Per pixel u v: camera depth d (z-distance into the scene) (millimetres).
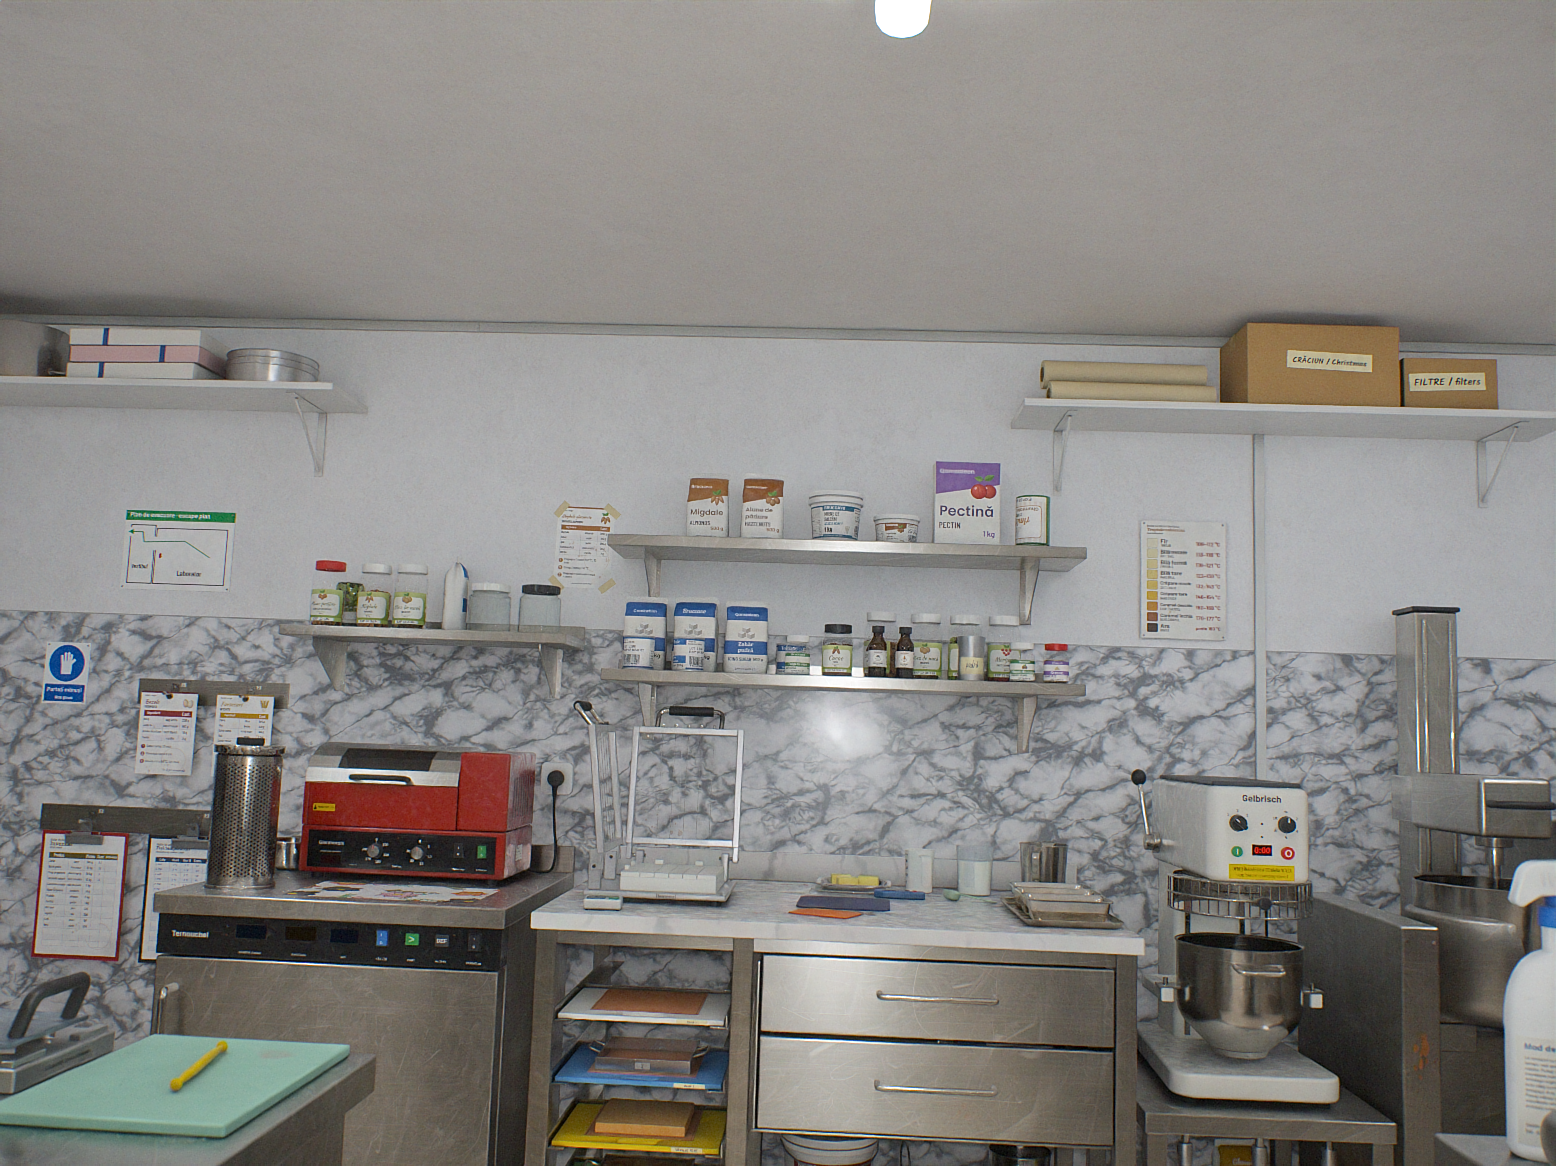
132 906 3376
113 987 3353
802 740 3344
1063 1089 2514
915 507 3402
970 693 3143
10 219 2879
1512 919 2623
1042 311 3256
